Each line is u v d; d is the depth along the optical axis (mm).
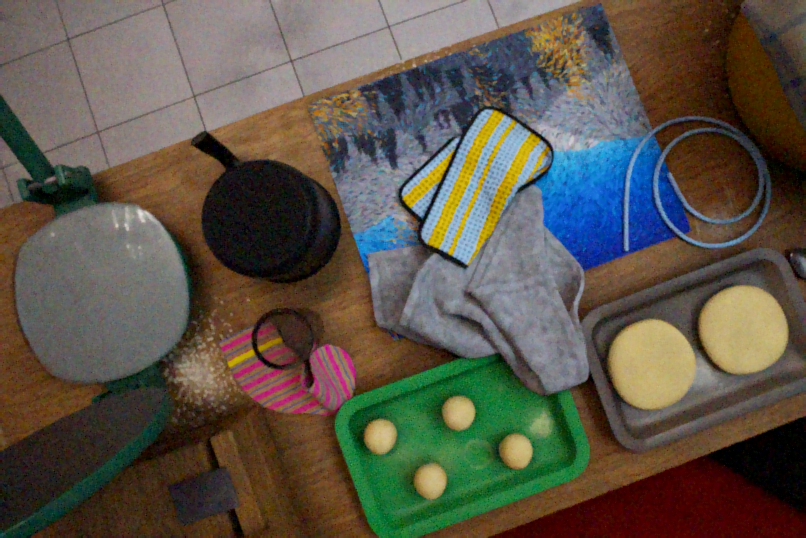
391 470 478
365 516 479
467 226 477
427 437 479
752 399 464
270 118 495
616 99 495
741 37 465
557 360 436
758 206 492
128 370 451
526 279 467
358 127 493
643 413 482
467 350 449
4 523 248
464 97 495
